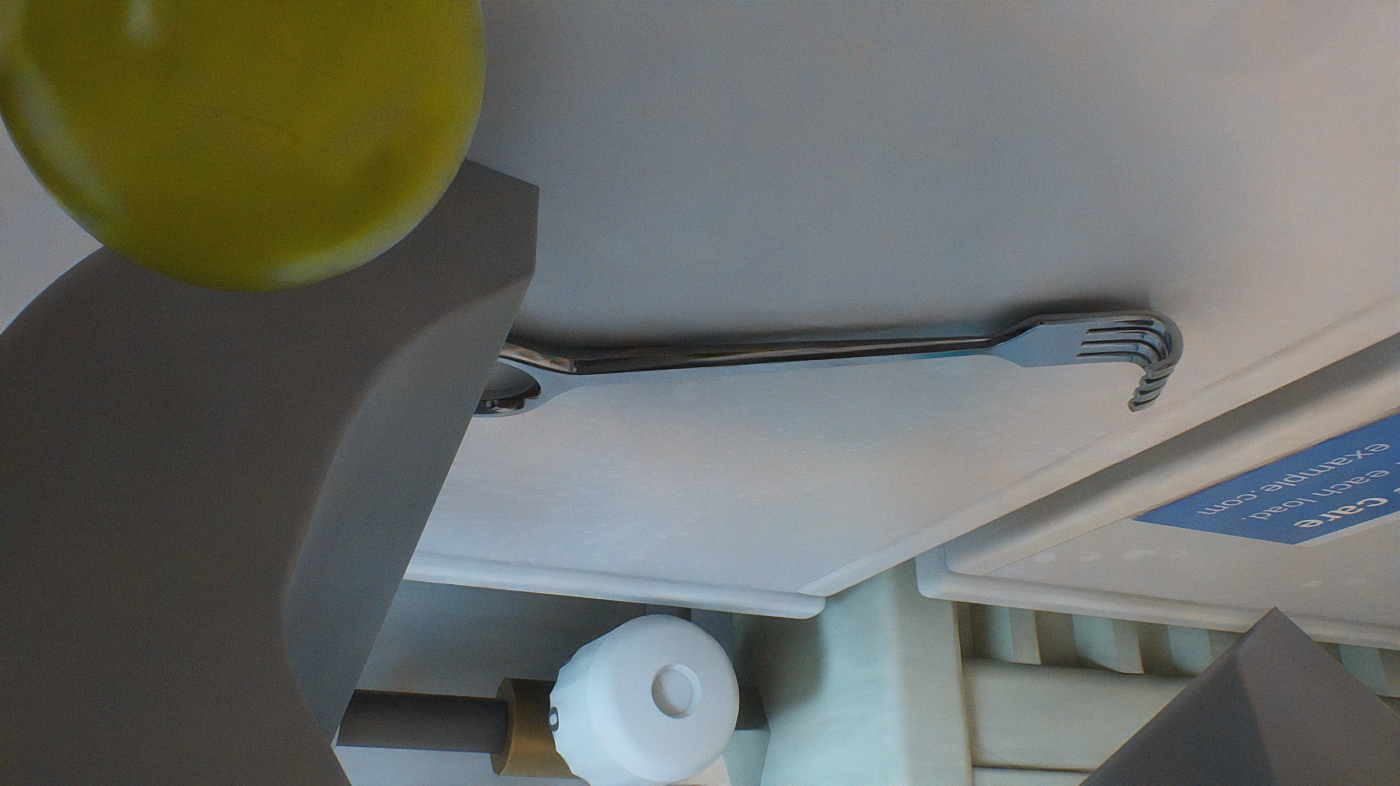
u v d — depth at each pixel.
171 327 0.061
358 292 0.073
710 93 0.109
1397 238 0.133
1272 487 0.209
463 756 0.327
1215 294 0.145
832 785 0.284
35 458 0.051
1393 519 0.227
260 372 0.062
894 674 0.270
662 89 0.108
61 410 0.053
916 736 0.265
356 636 0.104
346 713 0.284
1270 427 0.185
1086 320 0.144
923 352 0.151
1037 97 0.110
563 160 0.119
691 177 0.121
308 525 0.055
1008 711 0.282
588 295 0.144
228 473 0.055
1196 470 0.200
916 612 0.277
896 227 0.130
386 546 0.095
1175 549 0.247
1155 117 0.112
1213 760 0.083
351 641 0.103
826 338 0.155
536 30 0.101
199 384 0.059
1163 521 0.228
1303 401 0.180
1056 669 0.294
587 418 0.180
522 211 0.101
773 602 0.276
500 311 0.085
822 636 0.300
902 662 0.271
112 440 0.053
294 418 0.060
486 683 0.337
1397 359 0.166
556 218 0.128
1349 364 0.174
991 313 0.149
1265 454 0.193
